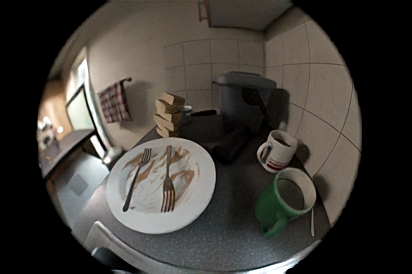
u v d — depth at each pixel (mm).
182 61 454
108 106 589
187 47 406
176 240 97
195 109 599
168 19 303
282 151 161
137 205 129
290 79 229
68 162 871
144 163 219
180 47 409
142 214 110
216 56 417
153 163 233
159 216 111
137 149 262
